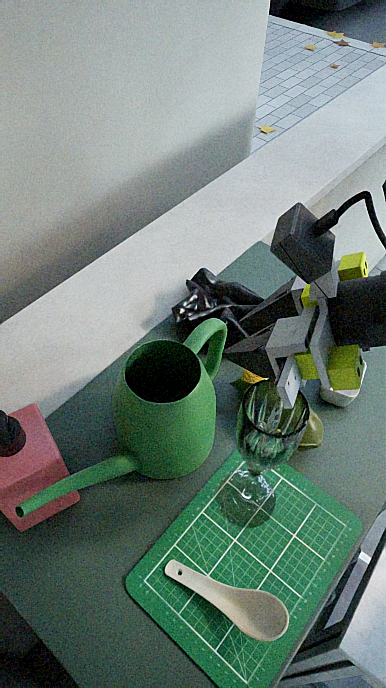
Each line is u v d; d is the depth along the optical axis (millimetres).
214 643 475
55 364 699
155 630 484
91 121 1247
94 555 529
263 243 873
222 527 547
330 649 525
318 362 335
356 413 649
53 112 1144
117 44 1182
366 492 579
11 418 459
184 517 554
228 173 1027
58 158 1228
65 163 1255
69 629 484
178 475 579
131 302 780
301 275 338
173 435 507
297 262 330
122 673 461
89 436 621
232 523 550
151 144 1477
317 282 349
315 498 570
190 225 911
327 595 507
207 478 587
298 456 607
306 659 624
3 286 1316
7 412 647
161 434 504
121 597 503
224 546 534
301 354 340
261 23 1580
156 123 1444
